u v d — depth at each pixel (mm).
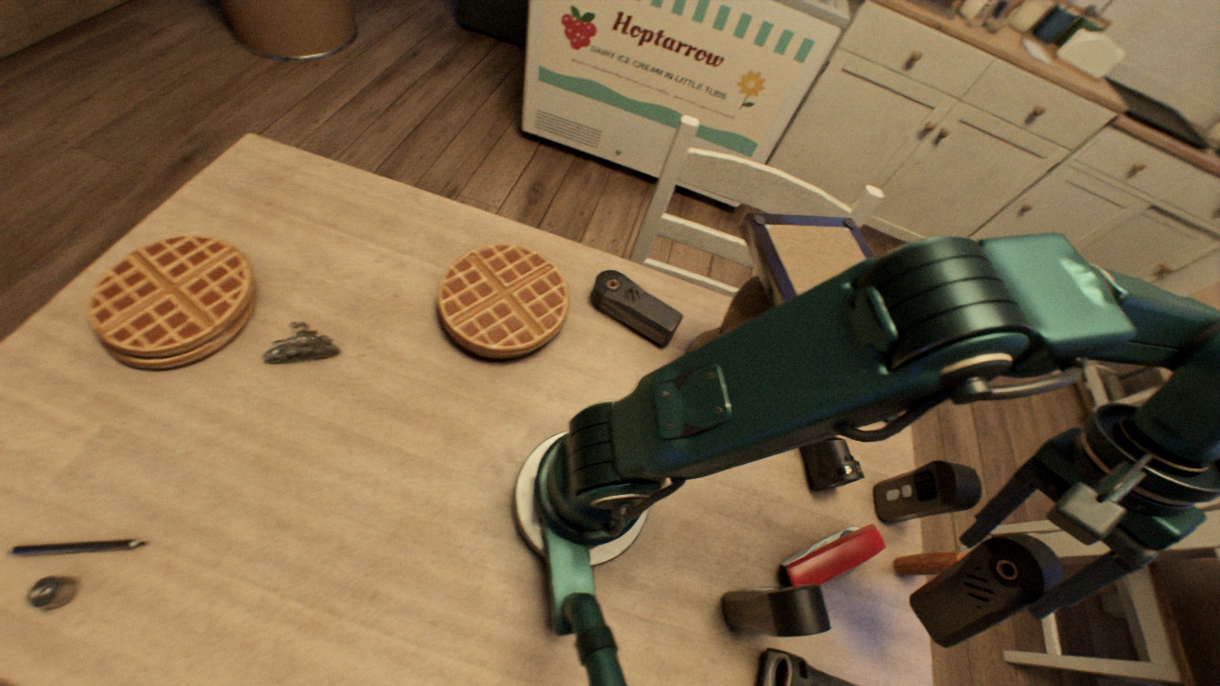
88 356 474
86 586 375
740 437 230
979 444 1630
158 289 494
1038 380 171
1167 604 934
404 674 398
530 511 455
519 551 475
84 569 381
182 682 359
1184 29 1447
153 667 359
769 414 221
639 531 467
